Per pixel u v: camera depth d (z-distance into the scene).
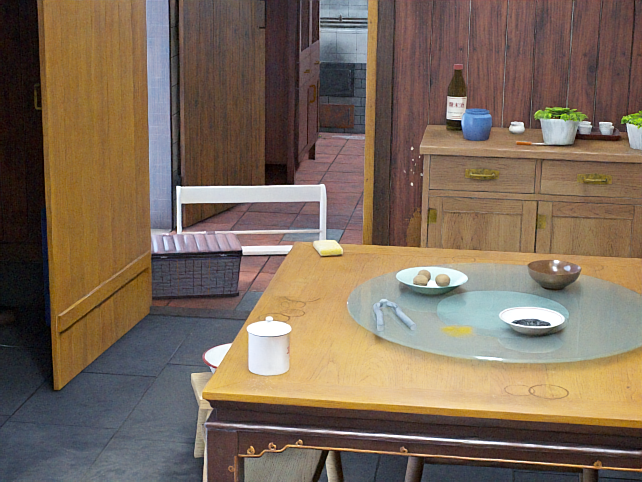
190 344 4.978
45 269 5.091
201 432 3.910
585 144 4.558
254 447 2.457
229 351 2.656
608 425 2.337
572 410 2.368
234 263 5.534
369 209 5.064
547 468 3.521
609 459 2.361
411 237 5.082
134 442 4.064
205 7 6.645
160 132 6.583
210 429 2.459
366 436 2.413
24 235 5.316
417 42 4.882
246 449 2.460
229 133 7.062
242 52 7.091
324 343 2.714
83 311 4.582
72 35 4.350
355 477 3.839
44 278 5.116
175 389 4.515
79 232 4.532
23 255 5.314
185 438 4.102
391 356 2.641
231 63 6.986
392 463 3.938
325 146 9.118
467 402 2.400
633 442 2.362
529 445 2.373
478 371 2.562
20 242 5.324
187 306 5.449
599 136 4.632
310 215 7.079
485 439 2.393
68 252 4.449
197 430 3.929
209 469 2.480
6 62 5.135
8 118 5.194
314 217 7.035
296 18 7.535
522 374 2.549
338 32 9.476
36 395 4.440
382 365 2.589
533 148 4.467
